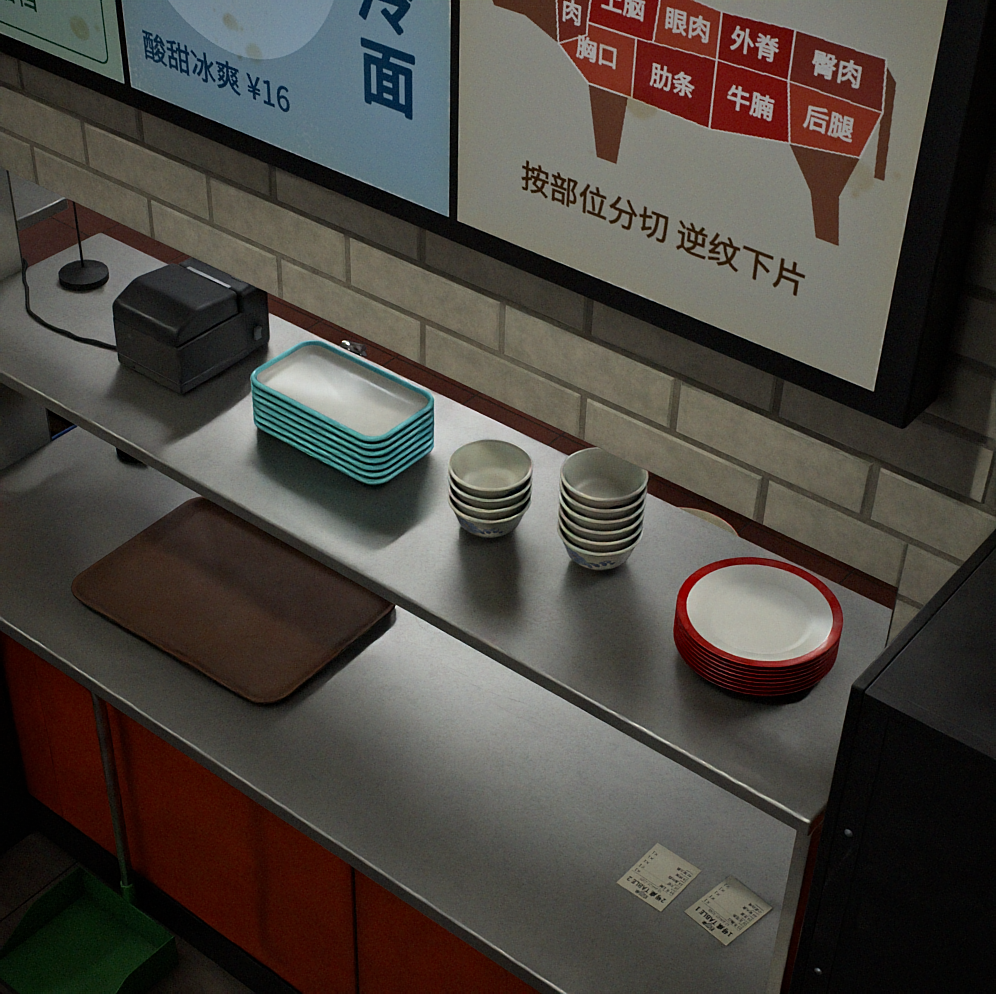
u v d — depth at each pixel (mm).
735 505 1901
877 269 1552
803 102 1519
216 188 2219
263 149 2014
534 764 2450
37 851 3568
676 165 1641
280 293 2242
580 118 1688
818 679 2070
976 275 1574
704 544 2299
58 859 3552
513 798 2398
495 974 2707
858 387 1629
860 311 1586
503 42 1705
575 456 2218
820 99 1507
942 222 1489
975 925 1449
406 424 2351
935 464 1703
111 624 2665
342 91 1882
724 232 1642
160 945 3358
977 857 1410
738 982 2163
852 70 1473
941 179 1470
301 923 3049
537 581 2233
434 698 2550
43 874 3520
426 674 2590
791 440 1806
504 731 2500
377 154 1894
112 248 2888
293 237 2167
